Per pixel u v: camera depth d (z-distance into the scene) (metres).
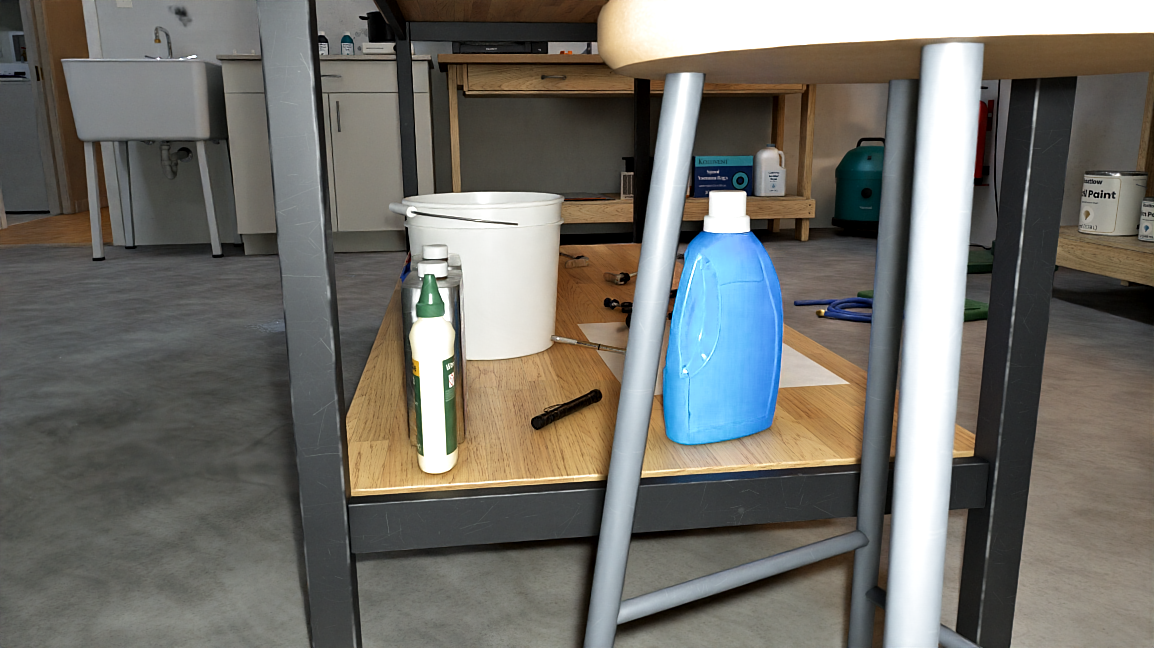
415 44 4.303
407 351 0.889
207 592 1.043
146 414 1.708
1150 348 2.143
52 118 5.896
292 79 0.677
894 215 0.563
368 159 3.836
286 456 1.479
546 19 2.300
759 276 0.891
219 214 4.352
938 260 0.313
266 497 1.314
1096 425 1.596
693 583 0.582
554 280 1.297
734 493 0.823
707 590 0.583
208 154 4.282
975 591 0.889
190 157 4.266
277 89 0.677
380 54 3.850
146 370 2.026
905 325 0.327
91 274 3.428
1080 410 1.681
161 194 4.293
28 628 0.970
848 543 0.643
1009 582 0.878
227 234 4.379
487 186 4.507
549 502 0.799
